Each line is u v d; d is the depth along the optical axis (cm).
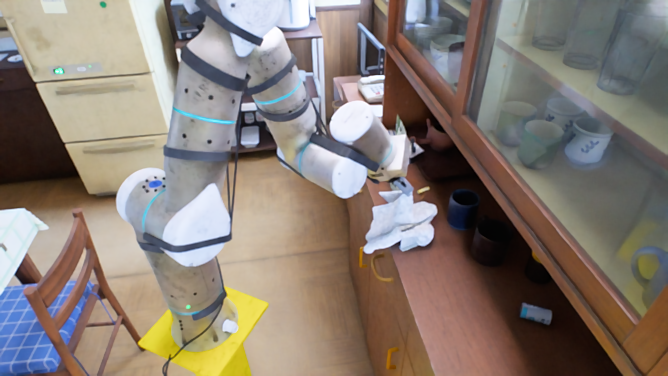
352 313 203.5
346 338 192.7
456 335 92.2
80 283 135.7
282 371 180.5
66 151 281.8
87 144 250.6
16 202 277.2
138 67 227.9
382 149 89.4
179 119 65.3
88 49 218.1
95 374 180.6
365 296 173.1
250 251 237.8
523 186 71.4
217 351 94.6
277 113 81.6
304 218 259.4
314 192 279.9
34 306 114.2
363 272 171.3
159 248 76.8
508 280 104.1
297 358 185.2
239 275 223.8
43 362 132.5
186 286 83.3
